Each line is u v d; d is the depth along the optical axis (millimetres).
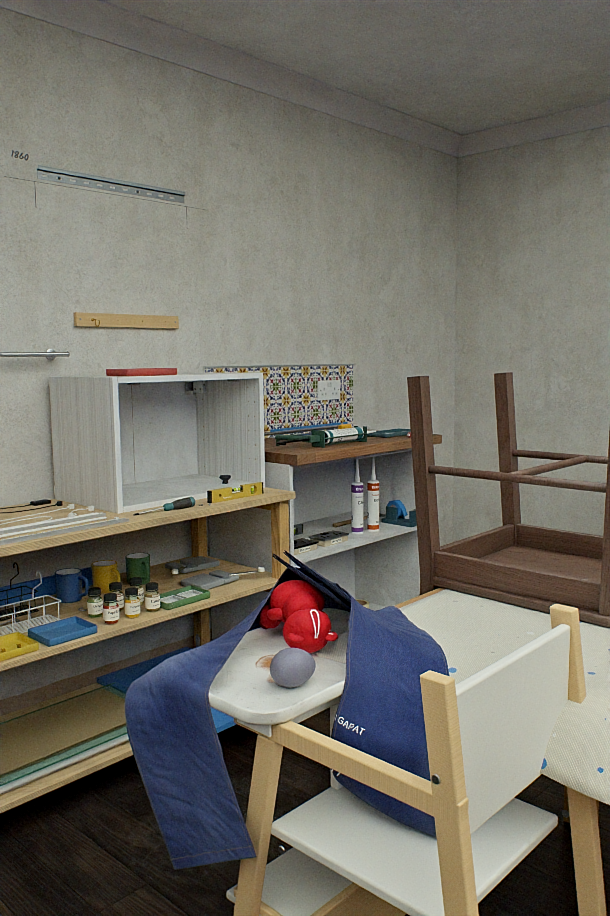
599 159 3587
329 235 3417
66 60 2452
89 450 2340
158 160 2736
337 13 2552
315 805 1189
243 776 2314
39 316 2457
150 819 2100
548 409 3887
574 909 1734
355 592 3704
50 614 2287
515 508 1939
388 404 3827
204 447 2878
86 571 2562
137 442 2712
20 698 2512
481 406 4149
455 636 1374
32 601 2413
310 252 3337
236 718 1086
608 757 1054
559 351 3816
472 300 4122
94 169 2556
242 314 3082
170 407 2804
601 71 3093
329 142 3370
